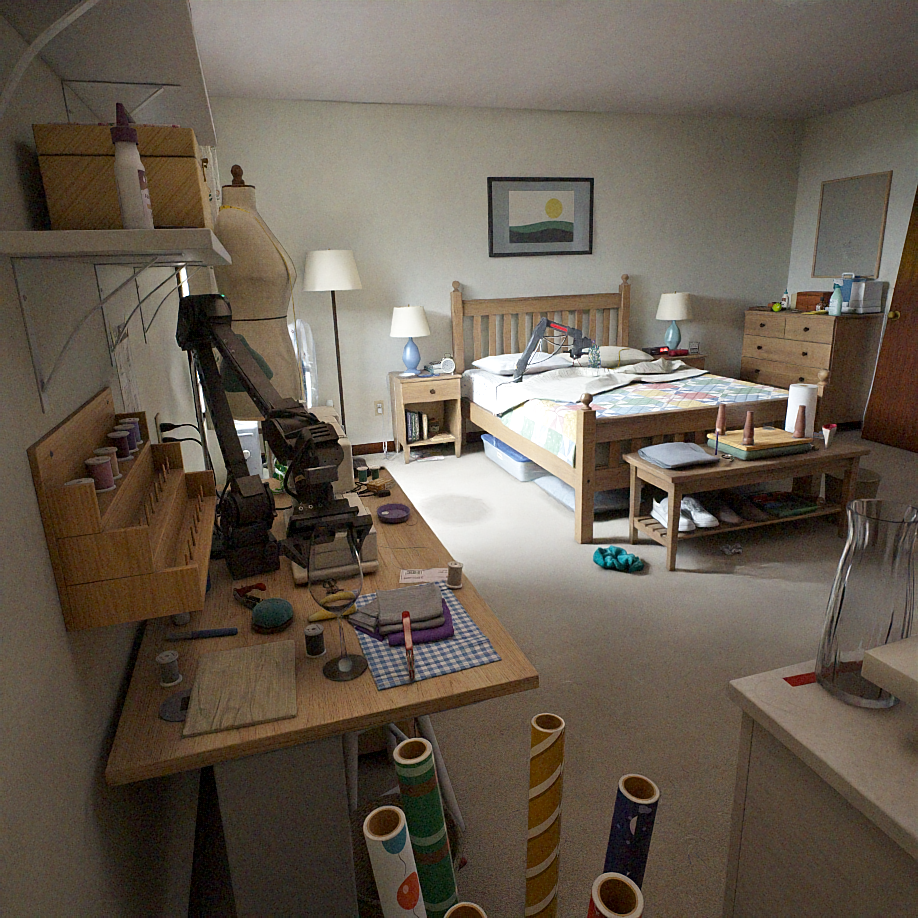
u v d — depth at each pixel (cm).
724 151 528.3
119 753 85.7
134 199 74.4
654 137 507.3
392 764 185.3
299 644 109.5
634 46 343.5
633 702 207.9
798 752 63.3
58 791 72.1
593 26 312.5
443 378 460.3
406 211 465.1
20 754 63.5
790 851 67.4
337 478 93.5
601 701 208.9
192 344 133.8
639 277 533.6
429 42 326.8
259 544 134.4
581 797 171.6
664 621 254.1
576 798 171.3
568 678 221.1
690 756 184.5
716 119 519.2
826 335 486.2
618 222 516.0
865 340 491.5
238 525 138.5
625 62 370.4
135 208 74.7
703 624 251.0
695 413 329.8
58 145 83.2
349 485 127.4
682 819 163.8
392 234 466.2
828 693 69.5
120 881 91.1
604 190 505.9
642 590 278.6
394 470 457.5
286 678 99.8
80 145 83.9
